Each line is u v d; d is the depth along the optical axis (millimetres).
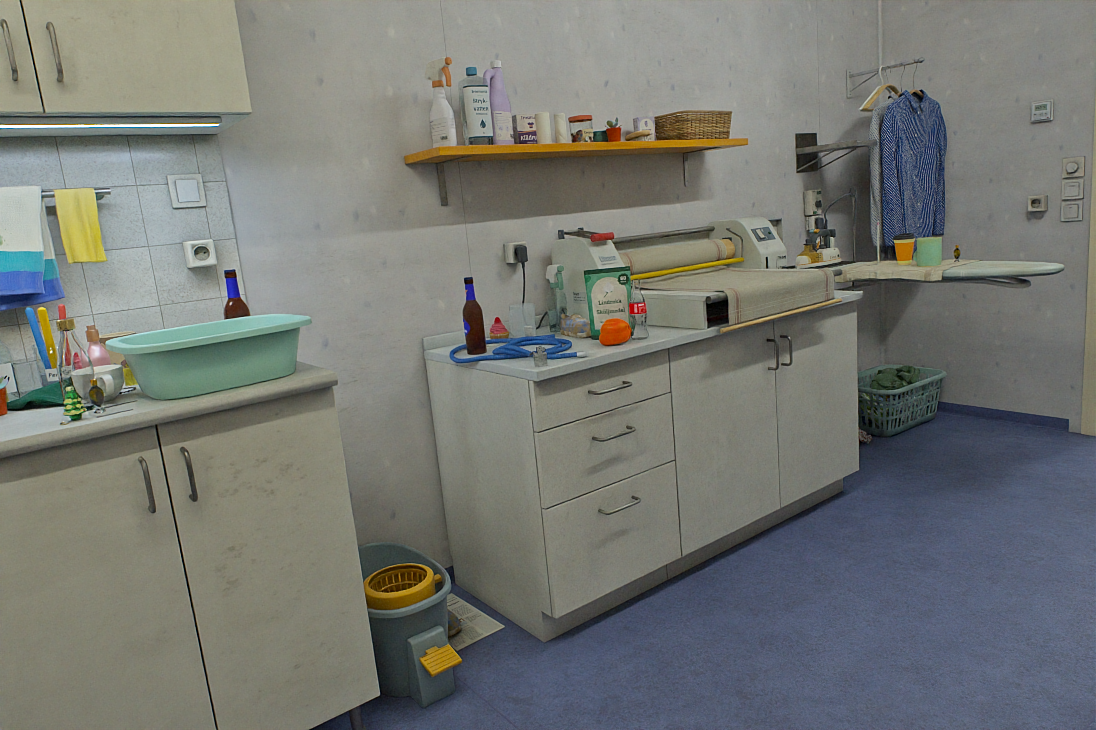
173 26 1579
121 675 1412
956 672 1820
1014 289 3460
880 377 3732
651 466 2206
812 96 3453
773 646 1995
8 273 1642
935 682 1791
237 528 1514
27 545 1302
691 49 2958
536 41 2519
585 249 2448
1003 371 3565
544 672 1978
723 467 2406
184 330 1663
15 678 1311
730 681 1868
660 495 2242
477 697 1901
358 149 2186
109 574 1383
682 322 2319
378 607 1898
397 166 2263
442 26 2307
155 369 1422
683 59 2937
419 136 2297
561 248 2548
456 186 2390
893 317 3950
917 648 1927
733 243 2953
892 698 1750
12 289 1651
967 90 3459
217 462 1478
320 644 1646
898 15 3640
